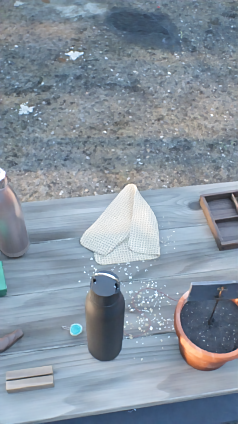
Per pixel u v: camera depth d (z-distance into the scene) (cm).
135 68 291.7
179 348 94.7
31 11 333.8
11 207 95.6
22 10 334.4
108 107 266.3
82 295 103.1
